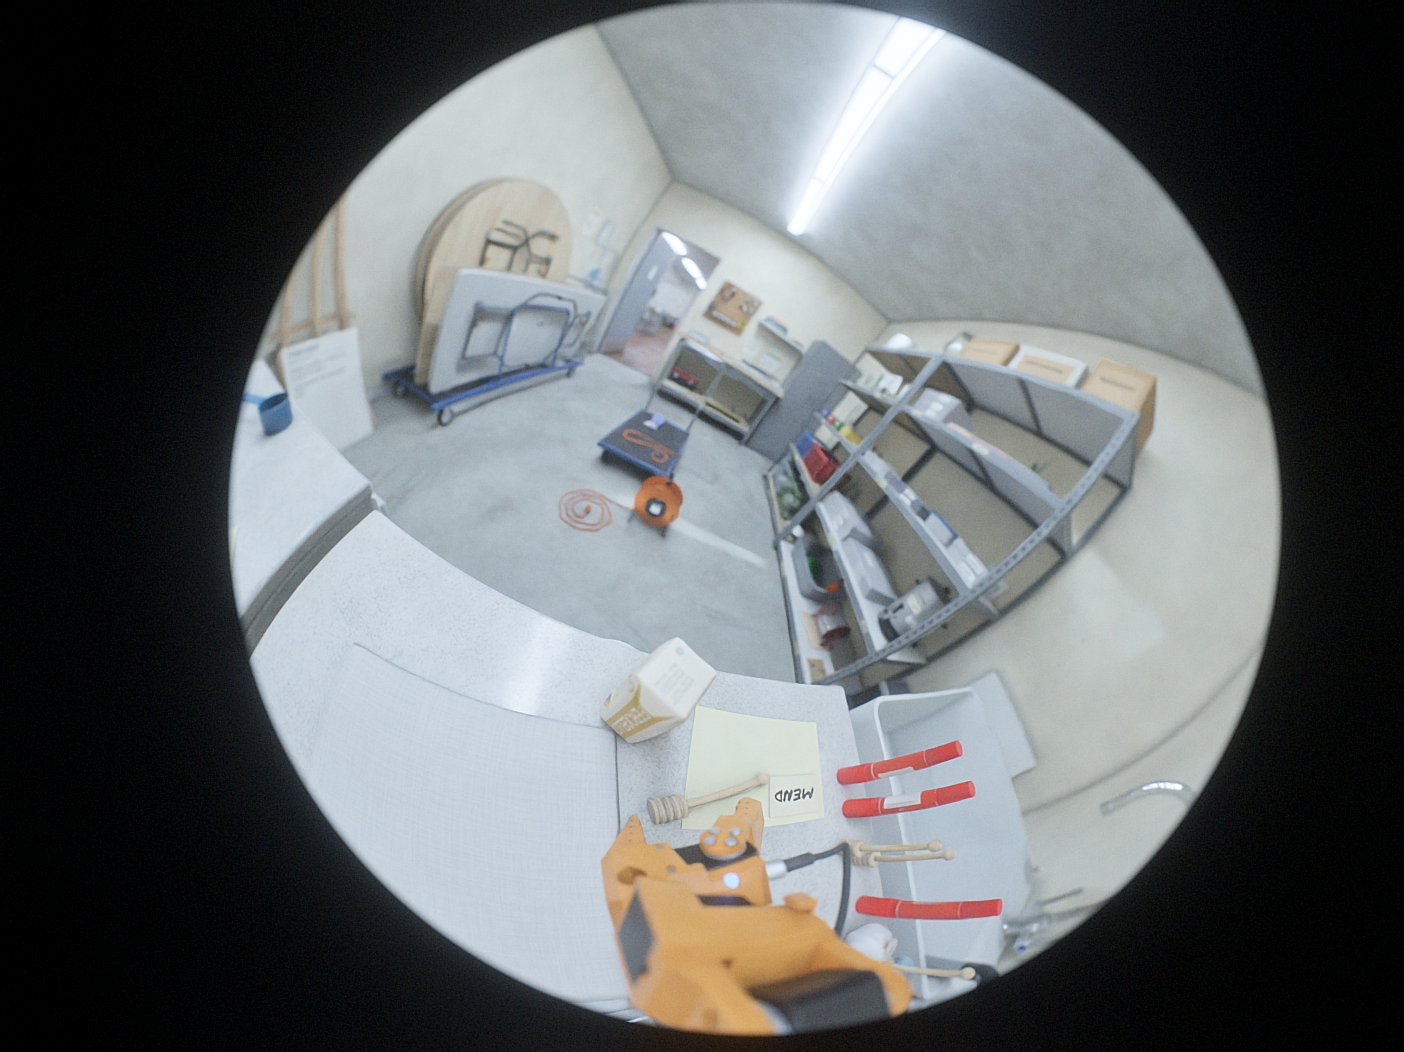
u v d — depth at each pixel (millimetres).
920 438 1797
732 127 648
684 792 132
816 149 704
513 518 937
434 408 729
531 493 1089
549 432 1464
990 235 659
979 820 246
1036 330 977
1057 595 664
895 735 595
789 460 3144
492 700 103
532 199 594
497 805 54
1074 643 518
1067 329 747
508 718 101
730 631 1275
